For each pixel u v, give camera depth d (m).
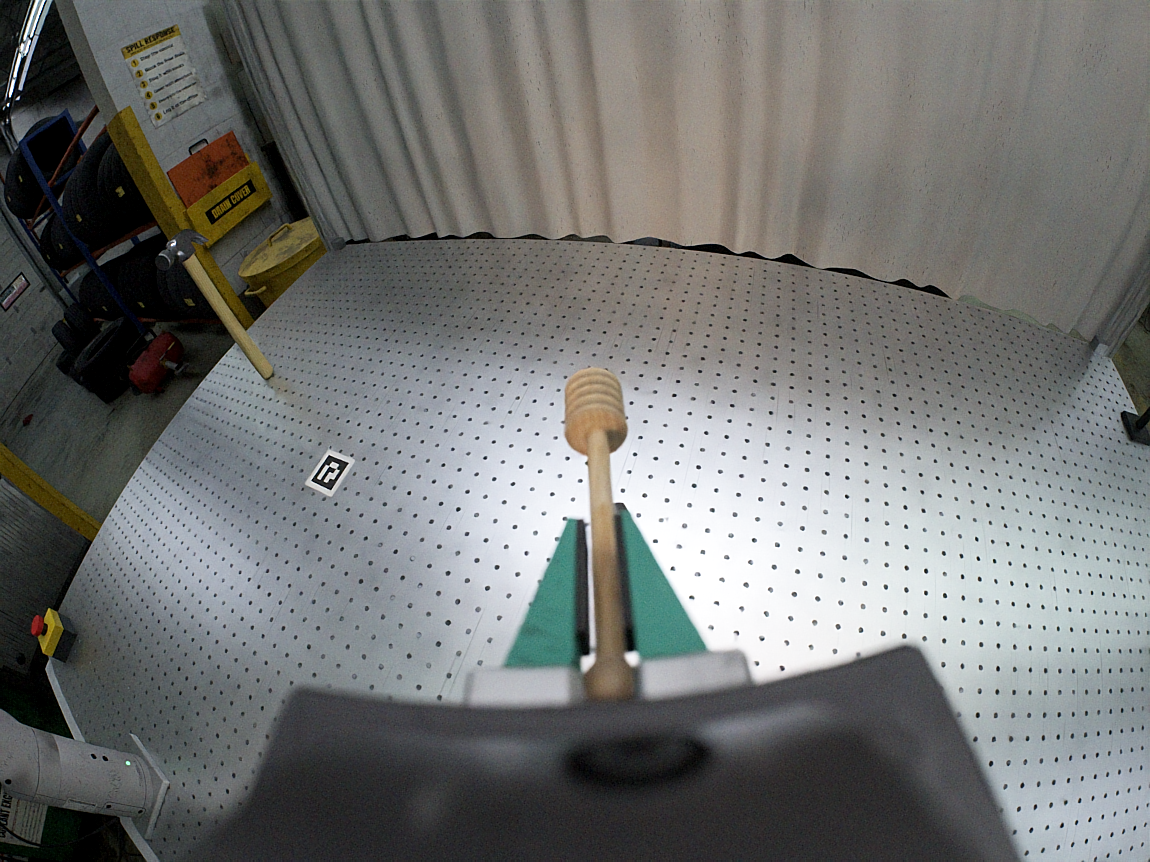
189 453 0.643
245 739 0.340
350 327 0.786
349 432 0.611
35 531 0.707
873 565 0.398
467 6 0.528
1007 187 0.459
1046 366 0.514
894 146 0.507
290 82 0.693
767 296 0.680
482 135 0.725
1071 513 0.365
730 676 0.054
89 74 0.679
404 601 0.443
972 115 0.403
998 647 0.310
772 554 0.427
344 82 0.691
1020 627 0.311
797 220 0.696
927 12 0.323
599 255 0.810
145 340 2.461
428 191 0.871
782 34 0.443
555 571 0.081
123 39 0.694
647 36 0.521
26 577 0.652
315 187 0.926
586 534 0.093
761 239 0.733
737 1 0.430
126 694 0.357
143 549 0.517
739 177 0.654
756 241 0.747
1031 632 0.303
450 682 0.385
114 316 2.737
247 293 1.533
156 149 1.075
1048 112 0.331
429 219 0.960
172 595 0.464
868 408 0.520
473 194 0.869
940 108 0.423
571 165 0.737
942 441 0.471
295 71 0.675
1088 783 0.173
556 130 0.700
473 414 0.599
